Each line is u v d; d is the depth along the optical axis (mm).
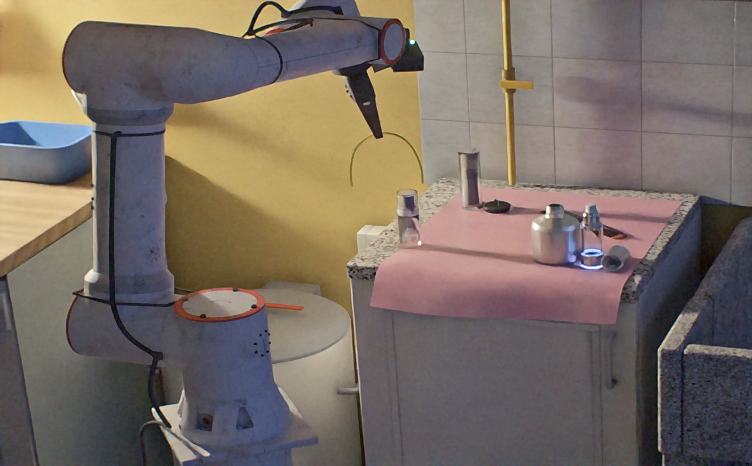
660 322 3220
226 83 2488
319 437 3539
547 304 3055
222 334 2539
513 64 3420
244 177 3724
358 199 3662
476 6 3393
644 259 3139
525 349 3149
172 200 3804
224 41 2491
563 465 3229
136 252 2590
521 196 3448
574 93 3407
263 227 3762
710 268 3182
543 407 3189
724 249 3244
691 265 3404
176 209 3810
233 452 2583
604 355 3105
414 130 3555
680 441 2936
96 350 2637
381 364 3257
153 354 2581
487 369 3191
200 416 2603
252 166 3706
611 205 3382
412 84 3513
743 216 3417
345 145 3617
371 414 3311
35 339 3380
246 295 2605
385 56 2819
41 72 3767
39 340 3393
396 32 2839
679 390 2894
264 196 3729
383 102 3549
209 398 2588
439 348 3204
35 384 3397
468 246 3229
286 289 3708
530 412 3202
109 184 2548
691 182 3411
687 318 2973
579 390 3151
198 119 3698
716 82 3311
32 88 3792
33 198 3538
